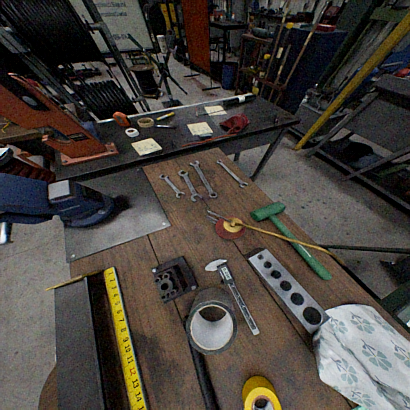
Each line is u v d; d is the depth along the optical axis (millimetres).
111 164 512
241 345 246
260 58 3409
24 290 996
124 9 1945
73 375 209
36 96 325
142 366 232
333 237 1220
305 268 313
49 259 1108
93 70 3153
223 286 294
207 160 499
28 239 1191
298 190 1492
